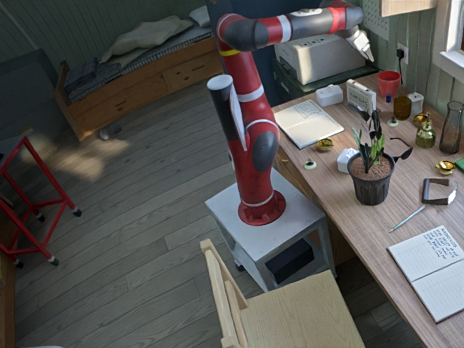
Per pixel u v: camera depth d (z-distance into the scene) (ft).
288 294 4.879
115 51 8.746
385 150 4.845
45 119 9.232
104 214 7.799
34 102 8.550
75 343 6.180
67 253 7.280
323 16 3.464
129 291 6.721
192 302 6.568
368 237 4.129
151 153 8.799
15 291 6.828
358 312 6.402
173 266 6.976
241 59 3.791
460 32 4.302
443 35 4.333
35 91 8.329
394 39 5.296
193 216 7.600
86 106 8.857
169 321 6.386
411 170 4.644
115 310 6.519
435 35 4.458
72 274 6.981
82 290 6.768
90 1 8.259
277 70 6.280
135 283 6.808
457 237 4.107
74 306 6.585
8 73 7.514
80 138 9.464
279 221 5.070
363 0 5.322
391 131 5.048
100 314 6.482
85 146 9.333
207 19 9.444
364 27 5.792
